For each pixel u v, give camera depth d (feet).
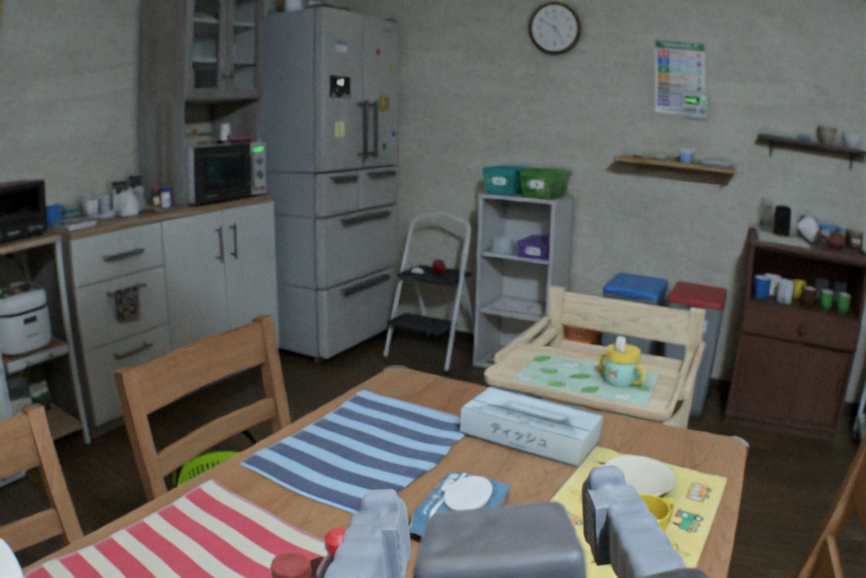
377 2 11.492
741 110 8.545
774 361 7.905
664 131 9.332
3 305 6.555
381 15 11.519
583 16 9.538
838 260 7.079
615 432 3.663
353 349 11.772
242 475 3.195
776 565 5.277
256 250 10.221
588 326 5.561
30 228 6.816
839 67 7.420
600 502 0.746
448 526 0.414
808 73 7.754
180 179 9.030
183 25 8.373
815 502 6.241
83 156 8.575
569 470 3.262
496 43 10.479
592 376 4.466
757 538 5.785
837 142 7.762
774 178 8.508
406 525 0.859
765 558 5.426
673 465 3.238
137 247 8.139
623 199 9.983
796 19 7.609
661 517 2.510
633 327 5.333
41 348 7.148
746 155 8.681
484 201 10.351
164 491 3.659
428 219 12.040
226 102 10.444
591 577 2.385
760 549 5.589
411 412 3.963
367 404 4.075
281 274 10.937
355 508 2.925
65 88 8.022
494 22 10.393
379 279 11.654
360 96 10.482
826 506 6.113
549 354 4.925
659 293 8.827
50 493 2.959
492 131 10.941
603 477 0.805
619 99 9.602
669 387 4.242
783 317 7.640
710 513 2.744
